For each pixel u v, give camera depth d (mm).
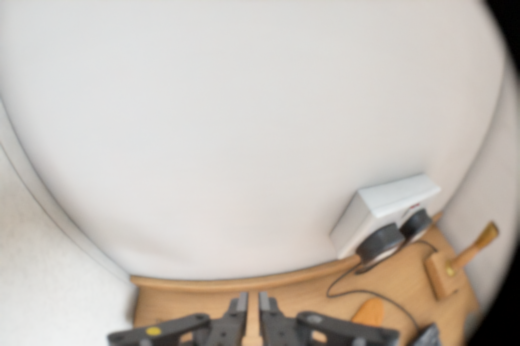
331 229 175
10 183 83
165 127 99
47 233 116
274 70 82
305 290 245
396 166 123
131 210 142
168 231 161
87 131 97
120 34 67
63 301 102
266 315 73
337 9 59
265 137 105
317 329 51
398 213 111
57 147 103
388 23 56
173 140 104
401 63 70
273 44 74
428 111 87
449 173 144
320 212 152
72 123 93
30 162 110
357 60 75
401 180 133
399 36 59
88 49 69
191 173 119
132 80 82
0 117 72
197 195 131
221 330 56
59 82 76
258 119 98
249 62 80
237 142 106
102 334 130
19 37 51
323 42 71
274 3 61
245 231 162
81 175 119
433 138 104
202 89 88
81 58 71
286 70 82
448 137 102
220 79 85
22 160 99
